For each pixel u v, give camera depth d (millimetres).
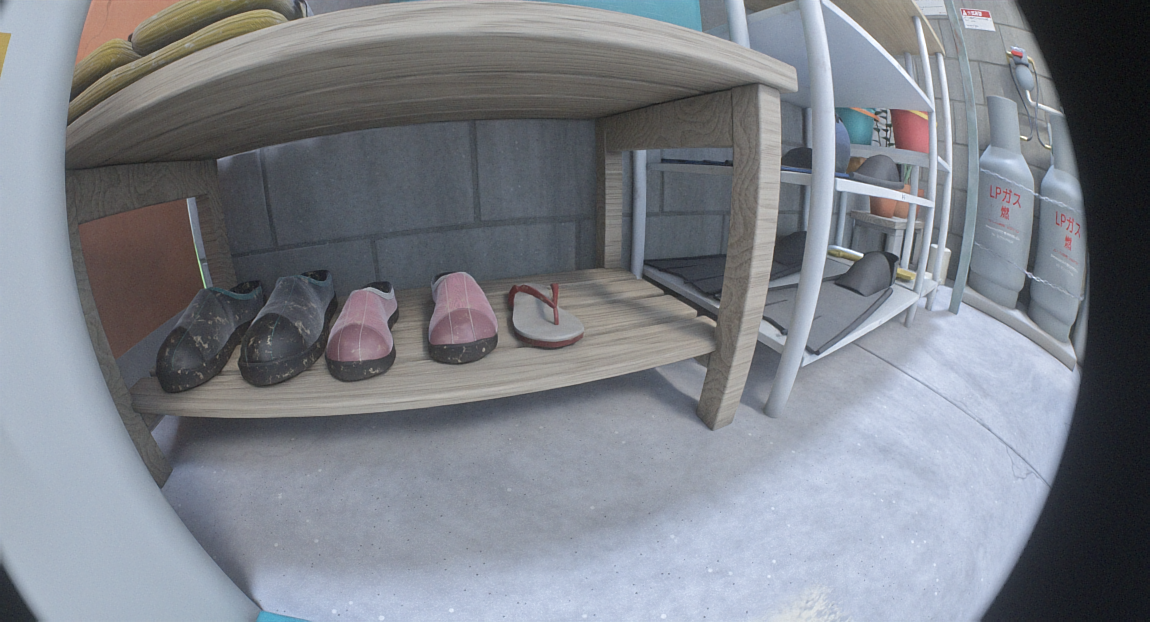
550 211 668
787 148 739
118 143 177
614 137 539
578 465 347
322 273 523
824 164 261
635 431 389
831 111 238
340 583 207
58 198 58
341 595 196
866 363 411
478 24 183
